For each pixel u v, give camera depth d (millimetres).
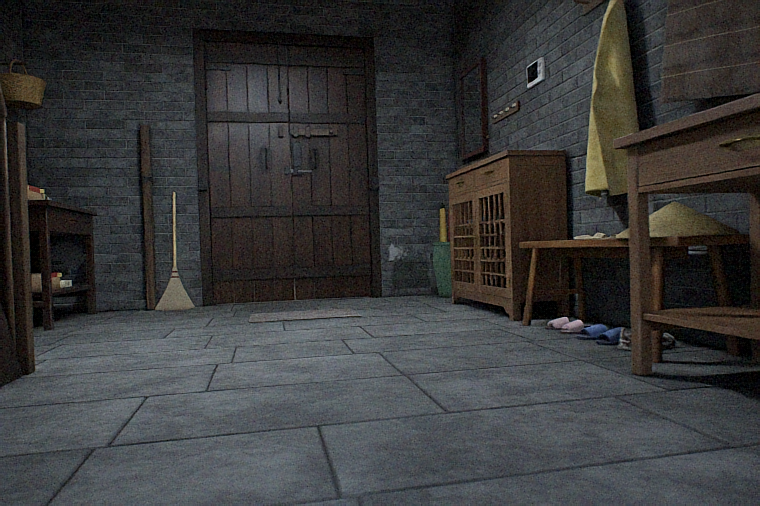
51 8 4132
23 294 2005
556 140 3210
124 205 4260
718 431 1202
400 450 1151
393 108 4699
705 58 2045
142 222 4285
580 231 3002
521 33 3587
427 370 1882
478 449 1143
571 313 3117
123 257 4259
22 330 2005
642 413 1345
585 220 2950
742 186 1583
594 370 1803
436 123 4781
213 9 4379
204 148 4375
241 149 4447
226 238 4431
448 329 2783
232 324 3240
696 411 1345
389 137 4695
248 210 4453
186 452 1178
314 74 4565
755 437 1160
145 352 2403
